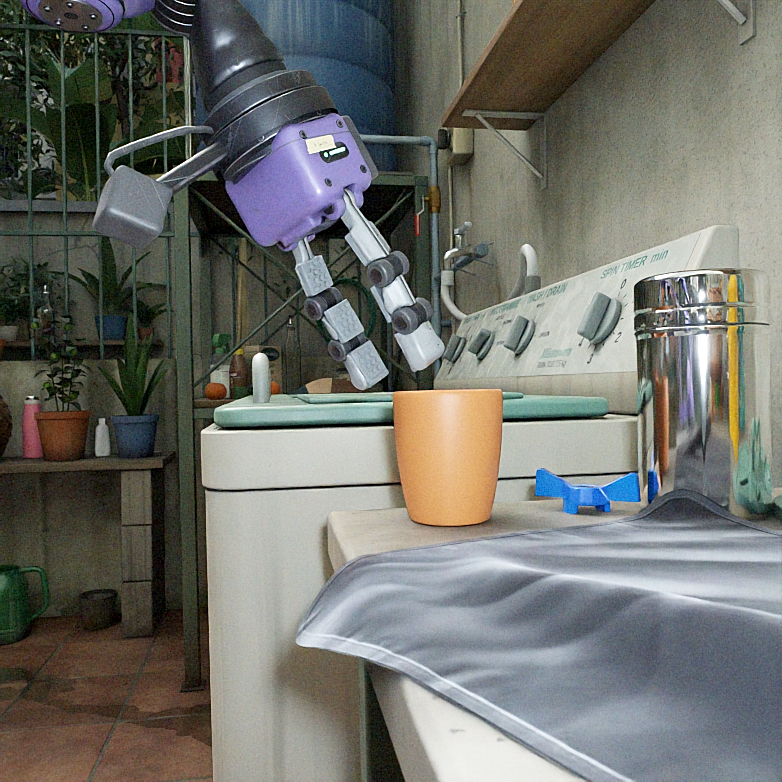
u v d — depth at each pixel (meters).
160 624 2.445
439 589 0.244
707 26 0.768
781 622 0.153
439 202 1.886
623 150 0.960
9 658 2.147
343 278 4.269
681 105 0.822
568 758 0.133
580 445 0.563
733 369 0.347
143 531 2.314
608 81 0.997
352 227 0.335
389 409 0.543
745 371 0.348
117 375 2.583
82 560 2.564
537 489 0.403
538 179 1.267
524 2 0.863
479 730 0.147
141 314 4.029
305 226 0.337
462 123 1.266
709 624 0.164
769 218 0.681
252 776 0.523
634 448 0.571
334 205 0.330
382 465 0.537
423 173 2.205
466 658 0.182
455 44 1.798
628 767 0.129
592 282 0.796
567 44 0.974
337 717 0.534
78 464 2.268
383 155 2.138
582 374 0.708
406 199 2.014
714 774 0.126
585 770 0.128
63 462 2.272
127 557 2.305
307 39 1.981
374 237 0.336
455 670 0.175
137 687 1.924
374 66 2.105
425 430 0.352
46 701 1.844
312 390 2.047
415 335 0.340
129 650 2.202
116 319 3.927
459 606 0.225
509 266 1.432
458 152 1.647
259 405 0.548
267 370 0.630
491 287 1.552
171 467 2.615
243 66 0.318
